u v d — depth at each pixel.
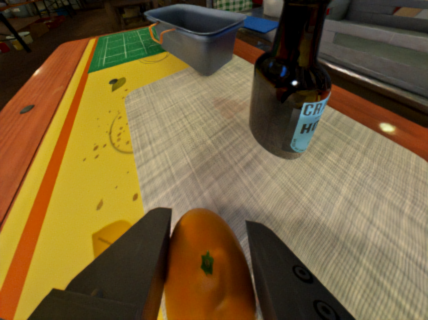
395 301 0.078
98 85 0.262
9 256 0.101
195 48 0.237
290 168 0.133
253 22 0.540
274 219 0.107
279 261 0.071
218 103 0.206
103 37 0.483
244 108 0.195
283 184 0.124
